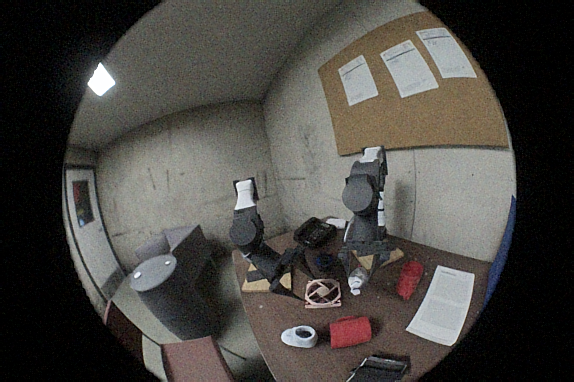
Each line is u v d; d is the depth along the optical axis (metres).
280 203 2.344
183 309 0.509
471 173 0.217
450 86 0.166
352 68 0.574
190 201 1.750
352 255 0.592
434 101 0.280
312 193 1.411
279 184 2.177
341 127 0.832
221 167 1.919
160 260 0.678
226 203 1.993
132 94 0.564
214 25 0.415
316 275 0.524
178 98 1.201
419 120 0.387
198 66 0.838
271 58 1.074
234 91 1.596
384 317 0.236
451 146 0.292
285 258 0.280
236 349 0.540
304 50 0.859
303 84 1.058
